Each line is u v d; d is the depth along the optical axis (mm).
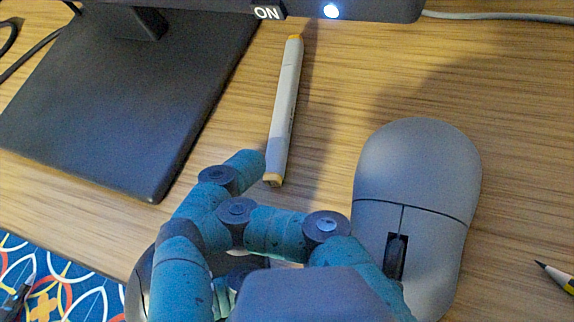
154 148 302
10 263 310
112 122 330
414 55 279
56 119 355
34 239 315
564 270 194
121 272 275
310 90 295
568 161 215
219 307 169
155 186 285
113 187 299
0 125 378
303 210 252
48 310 278
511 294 196
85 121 342
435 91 261
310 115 284
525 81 244
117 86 349
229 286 171
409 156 204
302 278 55
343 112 276
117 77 355
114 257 283
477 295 201
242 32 330
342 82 288
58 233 310
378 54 290
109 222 299
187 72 329
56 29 452
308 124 281
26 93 389
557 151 220
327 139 271
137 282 191
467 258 210
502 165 226
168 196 292
